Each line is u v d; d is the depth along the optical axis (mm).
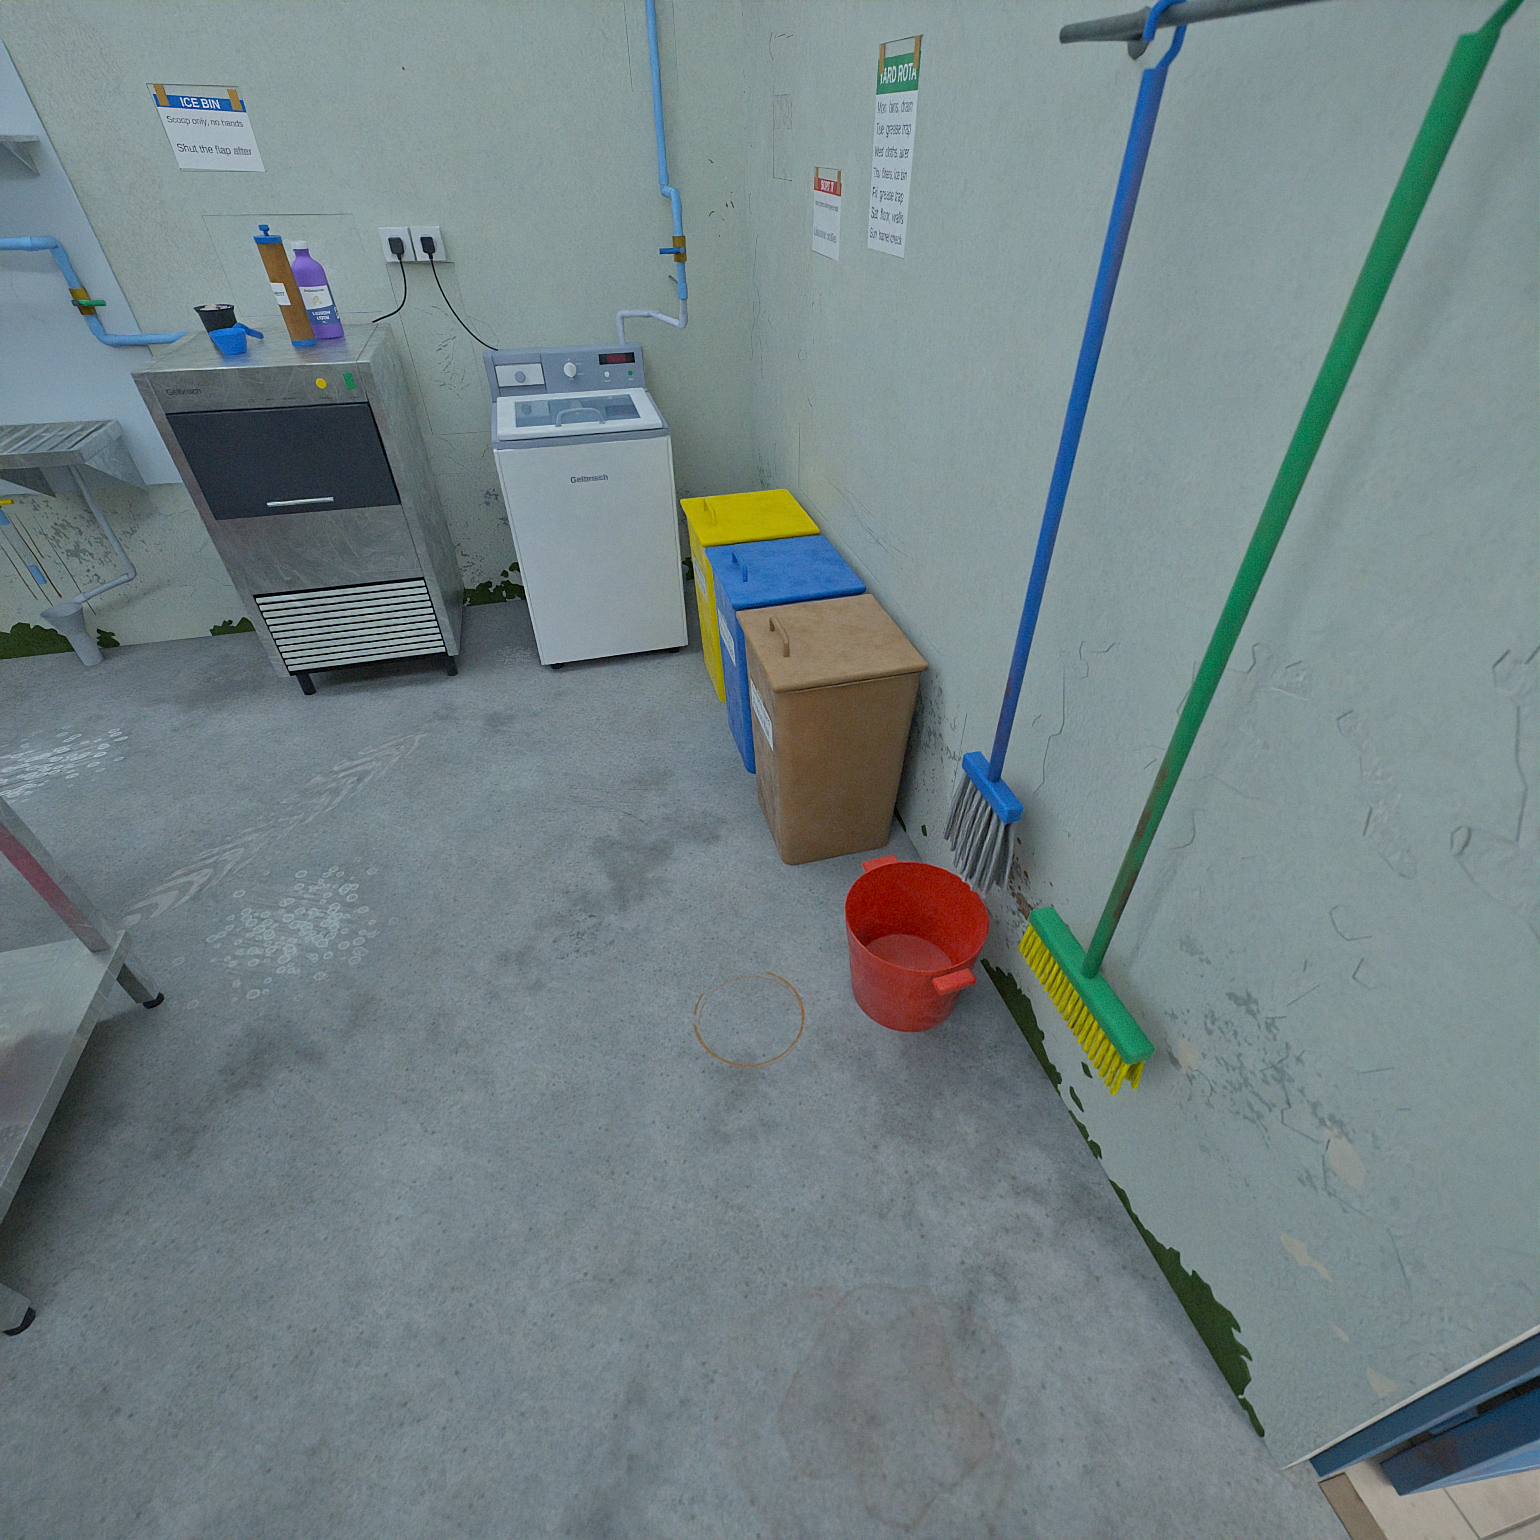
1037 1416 1175
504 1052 1635
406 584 2500
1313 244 777
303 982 1776
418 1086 1580
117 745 2468
